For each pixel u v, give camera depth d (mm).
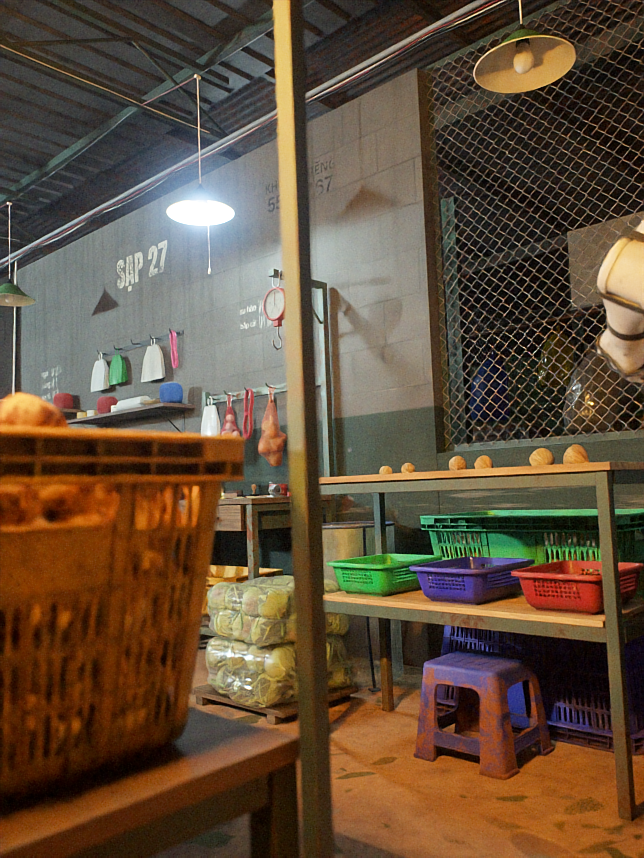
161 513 745
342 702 2646
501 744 1920
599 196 6769
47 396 5441
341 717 2471
